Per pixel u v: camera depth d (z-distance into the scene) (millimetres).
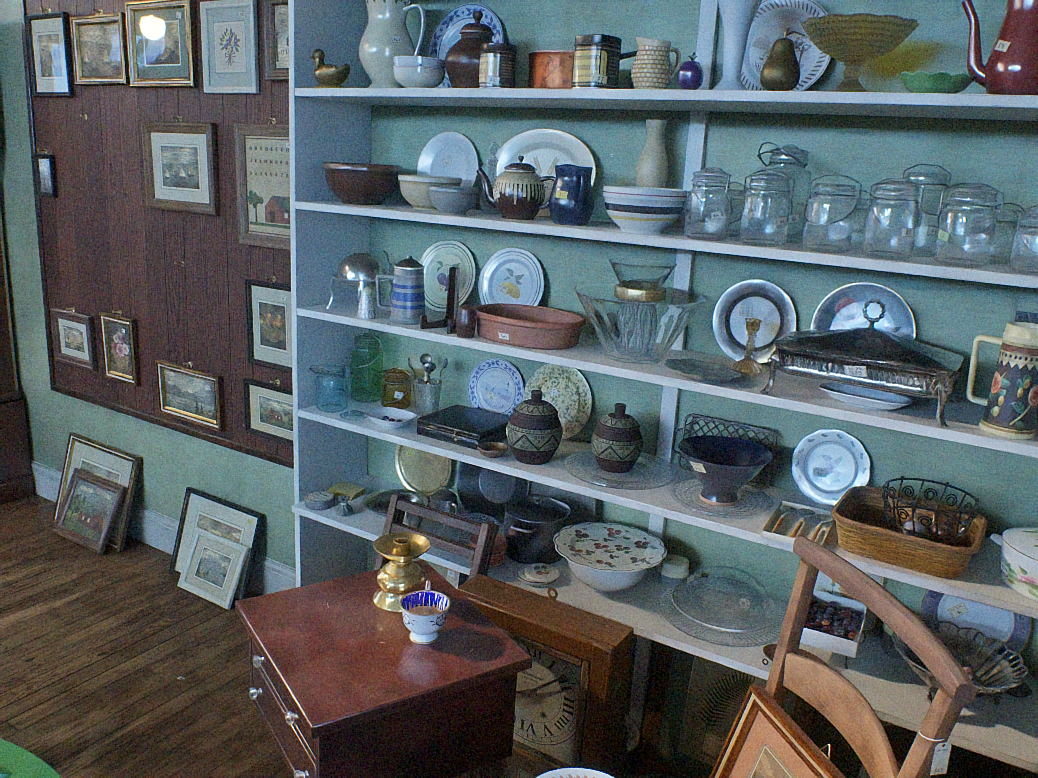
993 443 1436
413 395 2487
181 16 2654
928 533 1635
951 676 1074
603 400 2154
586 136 2038
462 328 1989
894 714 1590
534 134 2090
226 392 2908
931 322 1714
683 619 1895
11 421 3627
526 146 2110
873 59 1676
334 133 2265
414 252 2383
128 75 2853
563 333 1916
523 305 2116
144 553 3285
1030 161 1568
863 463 1823
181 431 3074
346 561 2638
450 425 2133
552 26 2029
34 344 3558
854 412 1551
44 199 3278
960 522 1640
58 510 3490
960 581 1534
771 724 1383
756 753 1405
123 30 2807
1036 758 1480
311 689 1348
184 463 3149
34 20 3074
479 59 1908
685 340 2003
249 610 1569
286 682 1362
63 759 2160
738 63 1623
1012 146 1579
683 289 1963
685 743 2146
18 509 3601
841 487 1851
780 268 1855
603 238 1748
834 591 1909
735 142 1853
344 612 1582
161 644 2694
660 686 2164
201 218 2806
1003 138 1584
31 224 3396
